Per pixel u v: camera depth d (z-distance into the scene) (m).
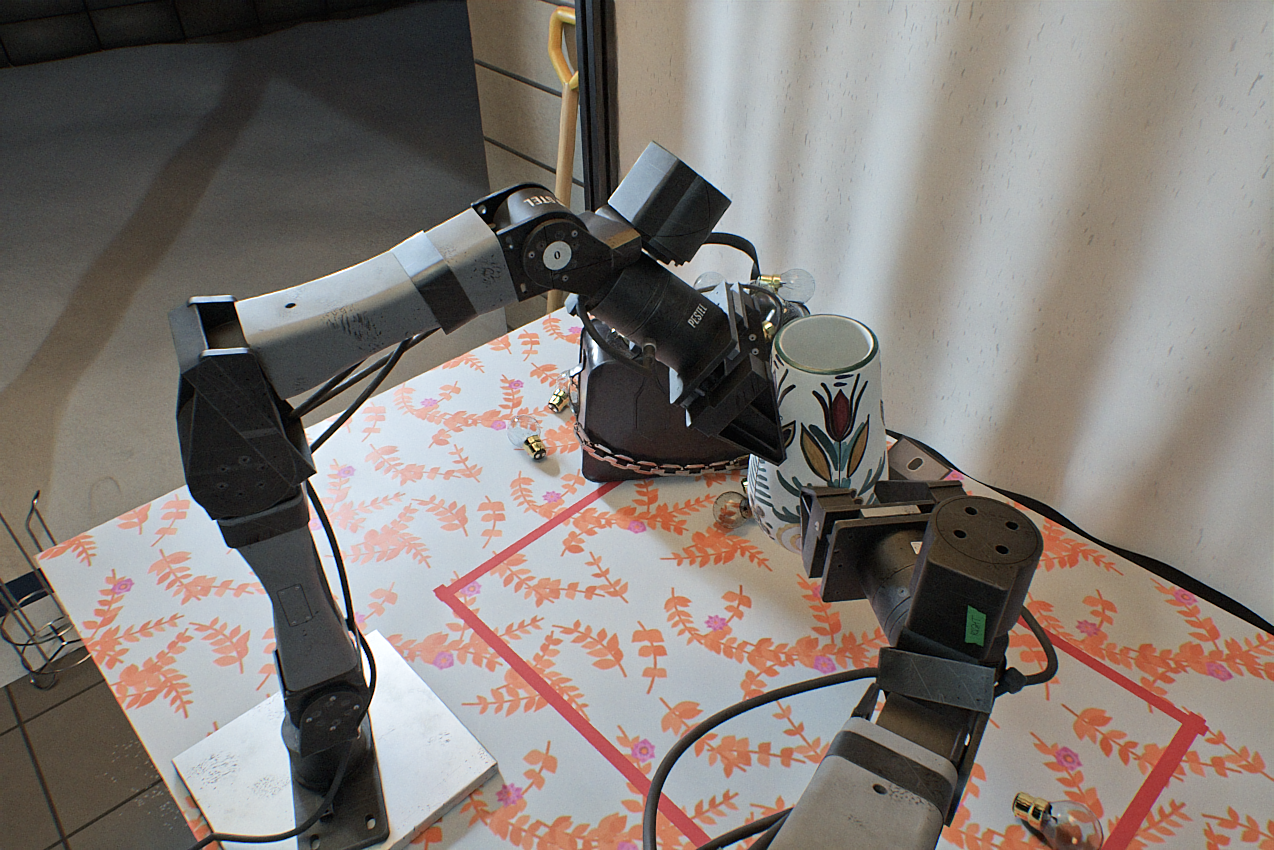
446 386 1.325
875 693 0.497
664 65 1.257
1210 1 0.767
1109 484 1.023
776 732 0.862
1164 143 0.840
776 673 0.916
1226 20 0.766
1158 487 0.985
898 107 1.007
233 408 0.543
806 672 0.917
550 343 1.416
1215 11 0.768
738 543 1.063
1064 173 0.905
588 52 1.266
